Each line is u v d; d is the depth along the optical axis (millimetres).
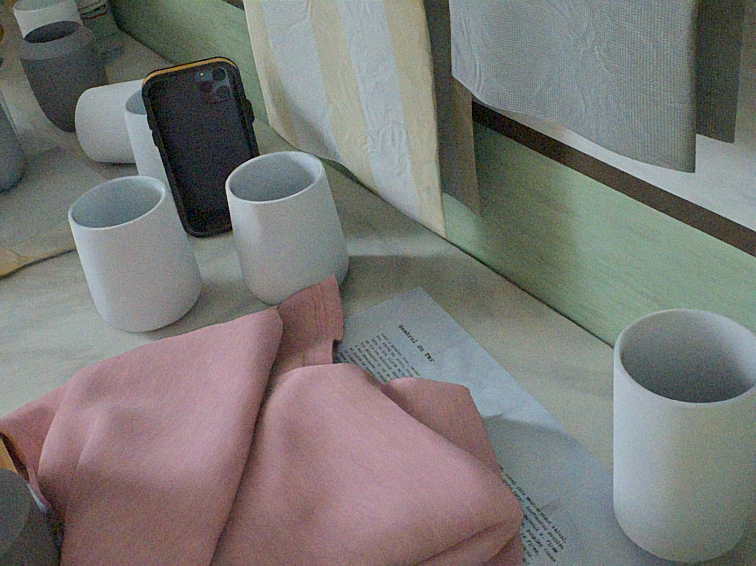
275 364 655
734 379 475
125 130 896
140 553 476
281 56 720
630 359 476
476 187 640
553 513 532
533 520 530
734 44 412
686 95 412
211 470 524
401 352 661
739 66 416
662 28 401
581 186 594
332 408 558
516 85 499
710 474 443
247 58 962
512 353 644
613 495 536
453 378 632
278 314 668
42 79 979
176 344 652
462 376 633
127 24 1254
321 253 689
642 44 413
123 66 1167
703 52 425
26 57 972
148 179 712
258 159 712
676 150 433
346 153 725
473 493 476
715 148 488
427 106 597
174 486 520
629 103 435
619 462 478
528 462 564
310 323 691
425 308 697
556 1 450
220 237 818
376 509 497
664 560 498
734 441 434
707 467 441
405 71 592
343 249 713
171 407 603
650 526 477
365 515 500
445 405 561
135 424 577
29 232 871
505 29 487
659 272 567
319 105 720
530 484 551
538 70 486
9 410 674
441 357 651
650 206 549
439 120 653
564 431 580
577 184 597
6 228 883
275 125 804
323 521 510
